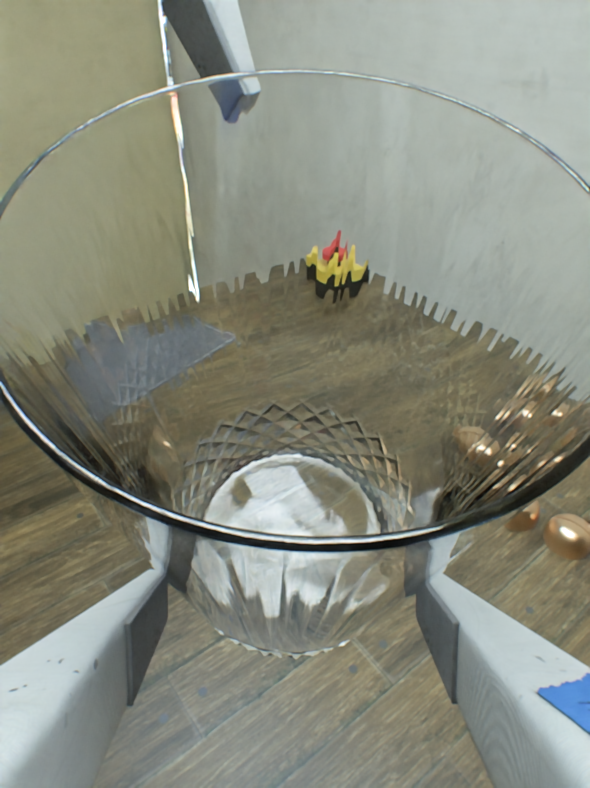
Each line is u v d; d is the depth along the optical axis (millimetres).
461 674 100
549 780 65
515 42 616
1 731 65
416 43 718
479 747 90
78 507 489
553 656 85
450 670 104
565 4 559
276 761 324
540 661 84
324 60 859
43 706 71
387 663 374
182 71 1201
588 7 543
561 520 449
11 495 500
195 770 320
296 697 355
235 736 336
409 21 713
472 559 444
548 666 82
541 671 81
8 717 68
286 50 917
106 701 91
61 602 411
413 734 336
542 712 70
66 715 74
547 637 389
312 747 331
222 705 351
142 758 325
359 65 808
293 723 342
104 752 89
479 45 651
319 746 331
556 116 613
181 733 337
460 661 101
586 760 60
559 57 585
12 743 63
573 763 61
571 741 64
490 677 85
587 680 77
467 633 98
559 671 80
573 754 62
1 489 506
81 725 79
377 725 341
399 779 316
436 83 718
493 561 443
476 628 97
